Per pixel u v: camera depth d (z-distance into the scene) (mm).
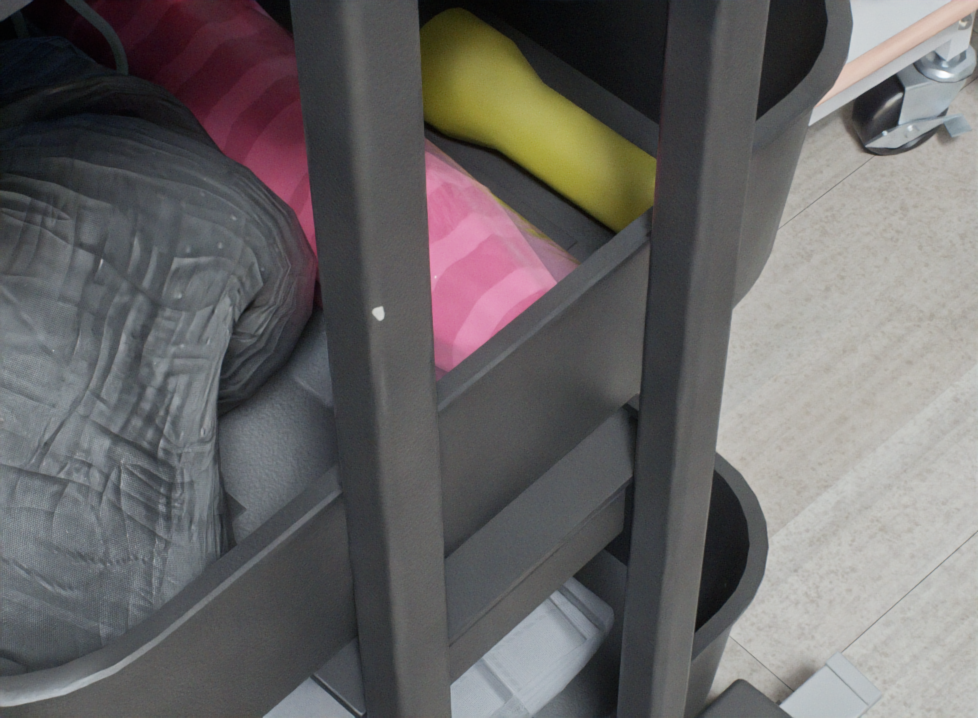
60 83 602
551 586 642
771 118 590
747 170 534
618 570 921
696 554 662
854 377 1133
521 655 852
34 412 562
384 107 401
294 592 548
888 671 1031
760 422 1117
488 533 628
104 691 507
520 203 698
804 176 1216
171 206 577
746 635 1043
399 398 468
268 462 640
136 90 619
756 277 666
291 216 592
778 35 652
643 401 606
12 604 563
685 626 693
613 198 673
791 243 1187
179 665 524
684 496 628
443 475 574
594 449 646
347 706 597
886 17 1104
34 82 612
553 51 734
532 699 854
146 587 555
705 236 539
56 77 613
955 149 1227
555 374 589
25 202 574
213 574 506
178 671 526
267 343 585
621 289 587
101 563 557
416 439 485
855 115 1205
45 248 573
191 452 550
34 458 560
